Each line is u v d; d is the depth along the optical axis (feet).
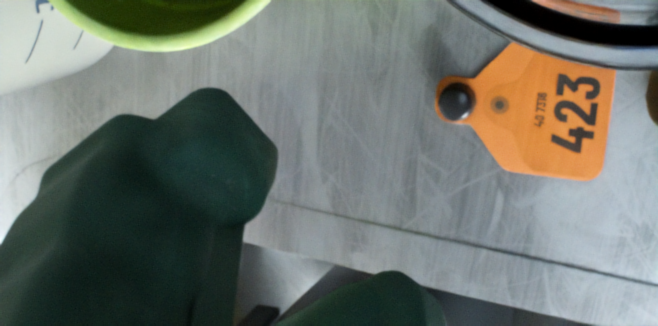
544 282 1.127
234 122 0.313
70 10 0.835
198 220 0.293
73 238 0.240
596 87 1.018
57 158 1.356
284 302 2.457
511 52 1.044
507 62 1.050
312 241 1.234
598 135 1.036
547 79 1.037
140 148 0.300
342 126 1.164
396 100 1.124
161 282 0.260
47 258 0.228
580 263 1.104
